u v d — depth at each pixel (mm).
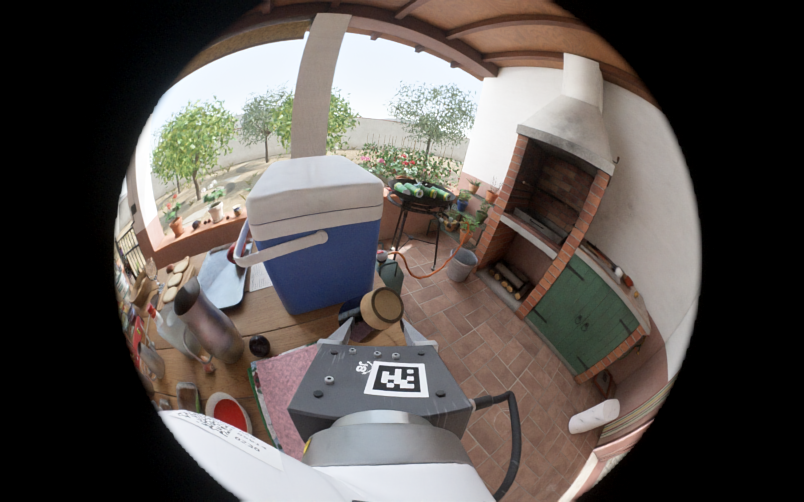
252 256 273
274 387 255
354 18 466
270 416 199
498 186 2036
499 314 1536
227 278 457
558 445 466
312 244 340
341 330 197
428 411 74
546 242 1177
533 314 1374
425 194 1384
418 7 410
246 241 624
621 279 754
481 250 1802
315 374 95
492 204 2001
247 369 269
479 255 1838
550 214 1494
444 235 2531
